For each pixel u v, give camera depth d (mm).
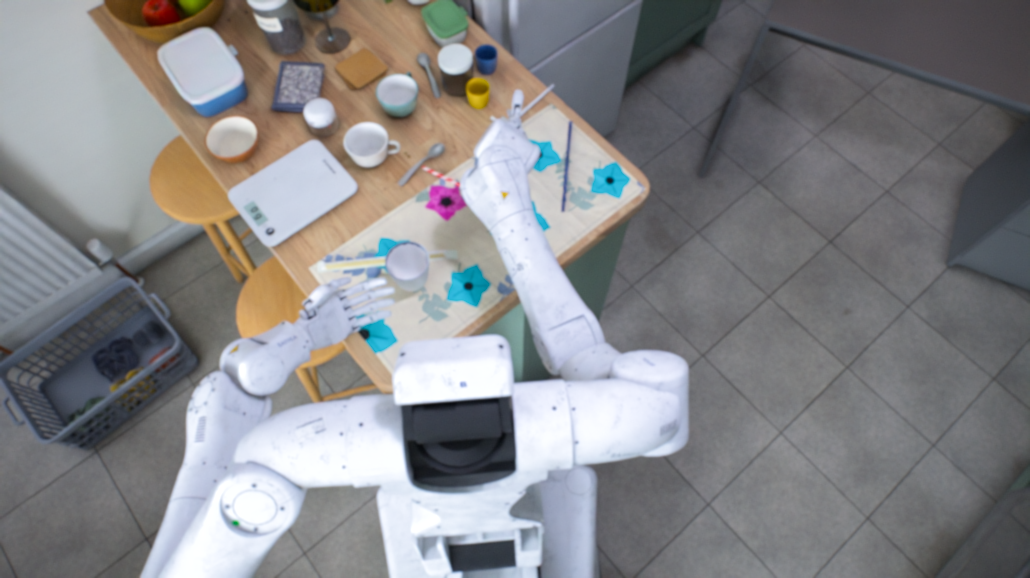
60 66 1669
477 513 912
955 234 2367
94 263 2104
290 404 2123
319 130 1429
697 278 2317
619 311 2263
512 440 777
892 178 2496
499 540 1088
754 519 1975
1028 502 1604
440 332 1256
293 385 2150
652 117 2619
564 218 1363
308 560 1926
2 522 1970
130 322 2226
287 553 1934
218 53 1470
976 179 2391
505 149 1106
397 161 1424
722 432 2086
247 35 1580
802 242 2378
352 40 1573
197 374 2166
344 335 1151
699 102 2651
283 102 1461
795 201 2452
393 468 737
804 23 1815
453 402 718
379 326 1261
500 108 1486
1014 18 1824
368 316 1180
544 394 759
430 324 1262
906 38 1792
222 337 2221
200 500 918
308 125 1466
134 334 2169
